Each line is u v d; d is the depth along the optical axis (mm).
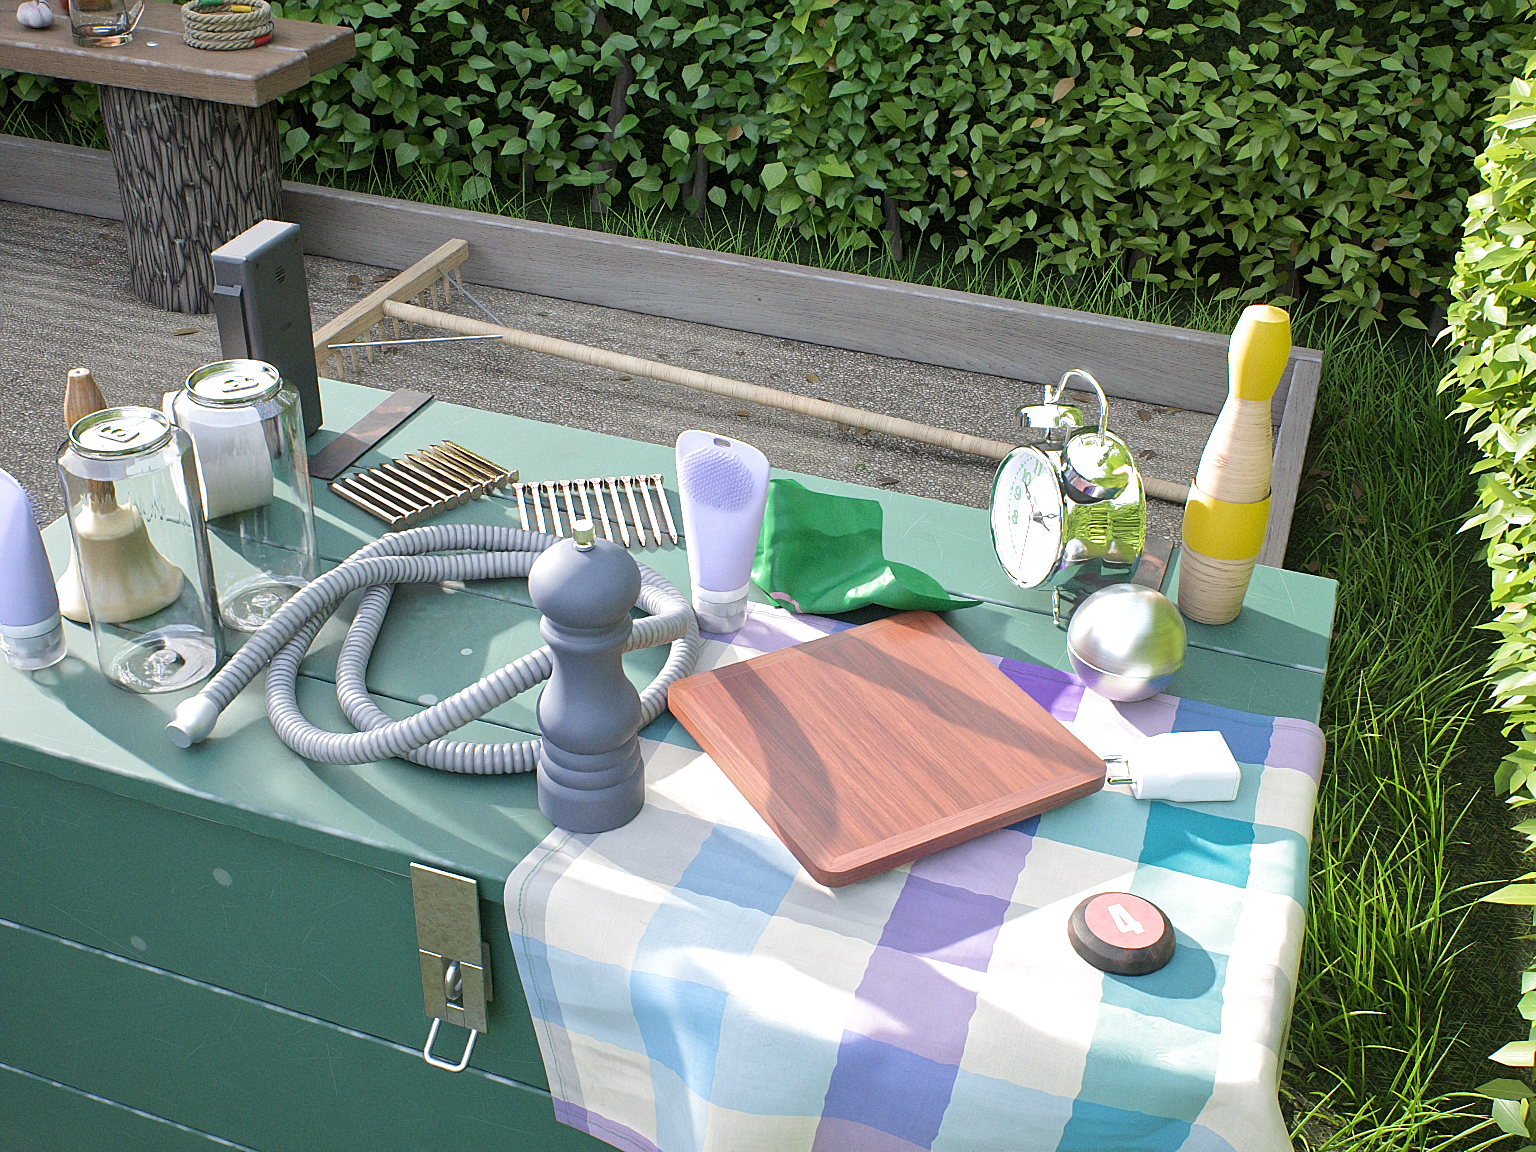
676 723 1031
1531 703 1697
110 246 3121
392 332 2841
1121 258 2875
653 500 1263
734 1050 844
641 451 1327
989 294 3073
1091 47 2752
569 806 934
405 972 998
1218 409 2667
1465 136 2662
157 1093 1154
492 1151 1056
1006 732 998
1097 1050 824
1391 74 2692
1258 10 2786
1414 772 1931
